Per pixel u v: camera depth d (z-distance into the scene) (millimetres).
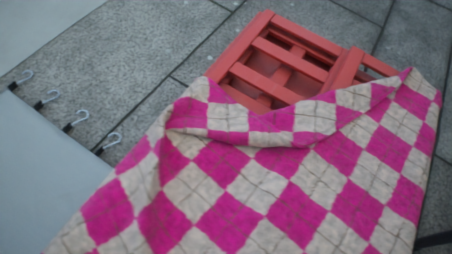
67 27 903
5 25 875
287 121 443
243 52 528
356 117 458
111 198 358
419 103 500
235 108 452
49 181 631
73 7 953
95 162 669
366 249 357
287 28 578
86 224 337
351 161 420
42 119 702
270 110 489
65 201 616
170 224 357
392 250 357
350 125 453
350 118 455
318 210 375
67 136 691
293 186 385
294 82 570
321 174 403
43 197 613
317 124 437
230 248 343
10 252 556
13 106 711
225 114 445
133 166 380
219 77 487
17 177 628
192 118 431
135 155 392
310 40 569
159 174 374
